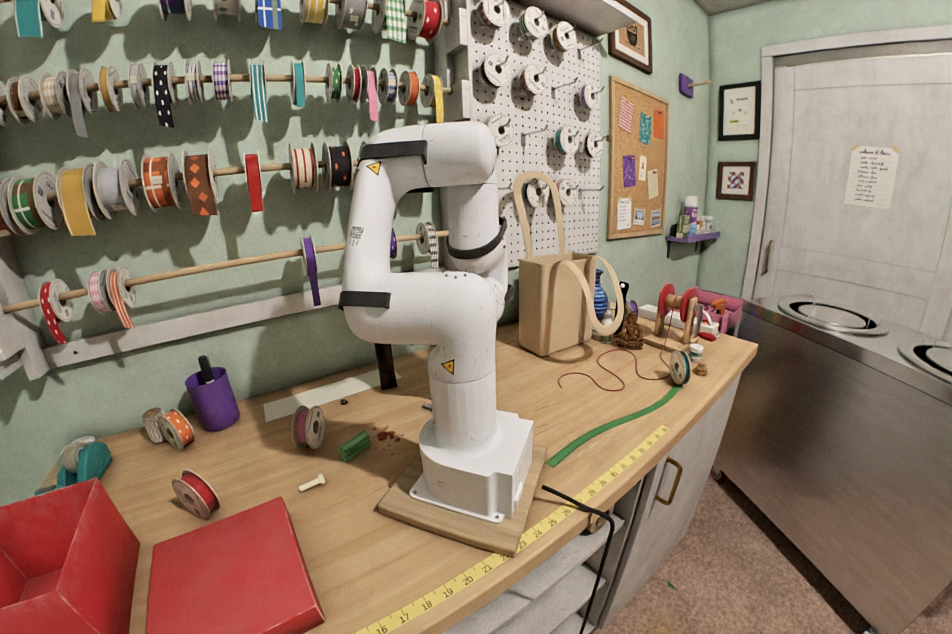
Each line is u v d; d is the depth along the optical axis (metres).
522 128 0.891
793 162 1.324
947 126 0.757
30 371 0.360
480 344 0.346
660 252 1.531
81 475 0.354
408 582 0.312
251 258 0.547
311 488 0.435
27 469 0.395
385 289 0.343
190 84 0.404
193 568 0.266
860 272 1.171
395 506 0.395
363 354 0.802
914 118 0.852
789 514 0.957
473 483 0.362
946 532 0.455
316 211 0.663
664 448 0.500
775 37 1.200
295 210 0.638
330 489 0.436
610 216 1.210
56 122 0.348
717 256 1.760
